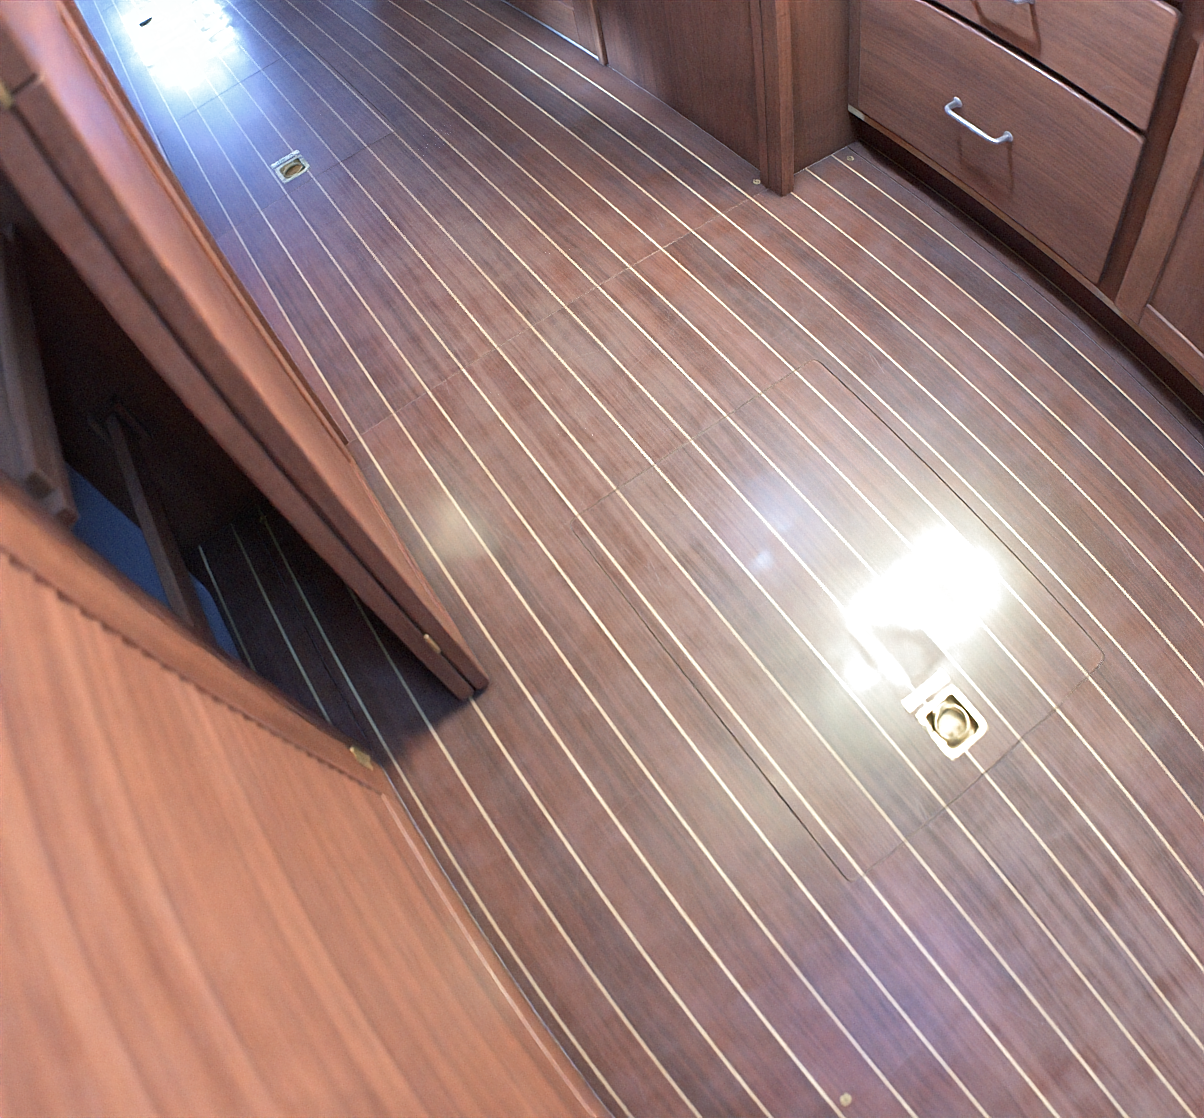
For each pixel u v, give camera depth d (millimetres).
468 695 1127
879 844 985
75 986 264
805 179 1494
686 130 1598
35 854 297
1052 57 953
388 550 867
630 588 1184
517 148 1641
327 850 667
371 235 1585
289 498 687
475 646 1178
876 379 1279
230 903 445
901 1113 825
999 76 1063
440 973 703
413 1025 566
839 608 1129
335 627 1220
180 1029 313
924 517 1168
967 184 1306
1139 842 920
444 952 768
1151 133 906
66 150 383
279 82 1937
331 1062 414
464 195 1597
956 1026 865
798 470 1229
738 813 1029
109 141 532
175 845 433
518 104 1713
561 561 1217
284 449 646
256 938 448
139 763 456
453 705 1144
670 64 1530
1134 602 1062
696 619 1151
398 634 927
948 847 968
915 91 1240
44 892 286
